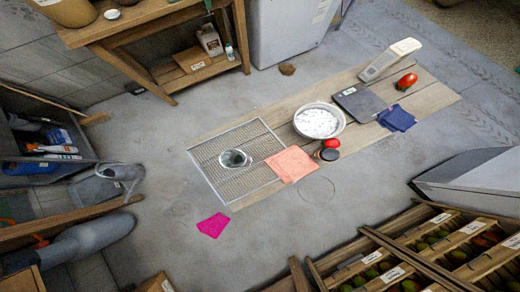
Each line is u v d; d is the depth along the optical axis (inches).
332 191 51.93
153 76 56.24
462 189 36.62
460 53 63.95
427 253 32.22
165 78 55.89
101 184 52.08
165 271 47.53
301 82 62.72
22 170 41.38
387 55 19.08
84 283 41.63
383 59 19.74
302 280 37.26
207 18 51.22
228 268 47.25
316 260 47.10
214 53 56.10
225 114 60.15
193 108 61.20
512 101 58.05
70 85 51.63
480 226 32.51
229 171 21.36
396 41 66.38
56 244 32.75
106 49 33.05
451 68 62.31
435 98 23.19
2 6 31.16
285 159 20.67
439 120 57.02
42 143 50.93
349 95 22.94
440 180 41.46
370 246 43.62
